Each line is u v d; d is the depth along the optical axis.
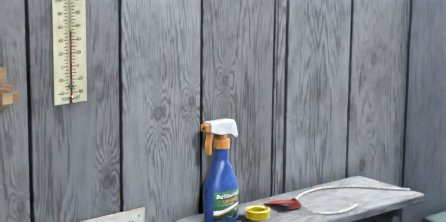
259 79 2.528
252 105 2.527
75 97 2.212
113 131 2.289
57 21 2.156
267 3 2.505
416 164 2.944
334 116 2.709
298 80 2.609
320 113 2.676
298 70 2.603
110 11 2.235
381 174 2.859
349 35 2.695
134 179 2.344
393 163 2.883
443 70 2.951
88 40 2.212
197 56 2.399
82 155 2.249
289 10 2.553
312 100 2.650
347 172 2.775
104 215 2.310
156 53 2.326
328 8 2.633
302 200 2.583
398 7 2.794
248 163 2.550
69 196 2.245
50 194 2.215
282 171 2.626
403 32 2.822
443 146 3.006
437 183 3.016
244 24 2.471
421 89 2.906
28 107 2.160
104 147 2.281
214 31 2.418
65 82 2.191
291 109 2.610
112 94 2.272
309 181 2.690
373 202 2.573
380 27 2.763
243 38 2.476
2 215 2.152
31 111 2.156
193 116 2.420
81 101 2.223
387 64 2.803
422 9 2.854
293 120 2.620
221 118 2.473
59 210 2.235
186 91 2.395
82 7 2.187
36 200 2.196
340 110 2.719
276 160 2.607
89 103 2.239
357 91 2.748
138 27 2.285
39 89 2.158
